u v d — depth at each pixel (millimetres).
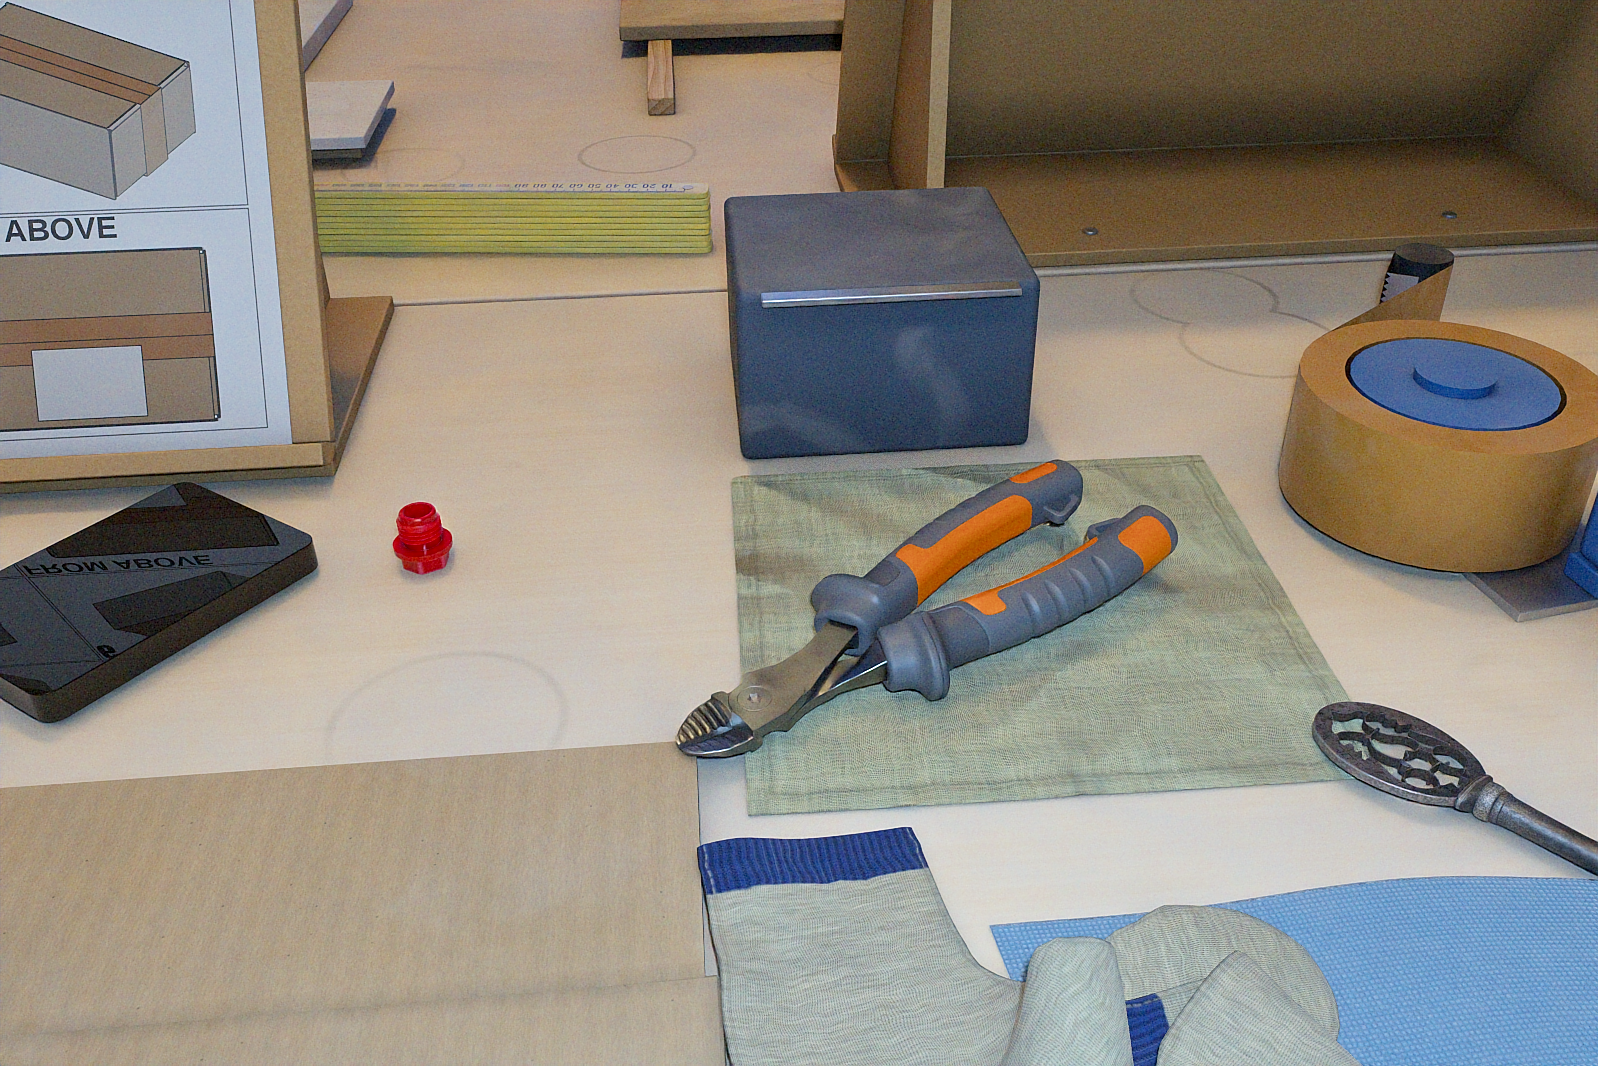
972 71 827
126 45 566
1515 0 816
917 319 568
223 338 579
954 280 564
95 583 503
